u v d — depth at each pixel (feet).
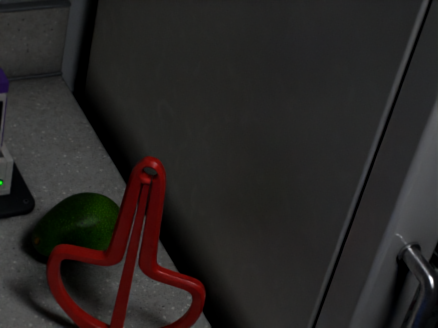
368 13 3.248
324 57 3.466
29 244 4.315
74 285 4.216
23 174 4.578
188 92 4.245
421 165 3.201
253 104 3.862
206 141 4.185
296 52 3.591
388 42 3.191
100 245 4.215
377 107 3.280
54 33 4.930
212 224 4.246
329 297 3.661
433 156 3.199
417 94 3.130
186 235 4.442
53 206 4.485
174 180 4.457
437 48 3.030
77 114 4.909
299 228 3.737
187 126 4.294
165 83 4.393
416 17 3.074
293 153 3.697
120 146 4.840
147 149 4.620
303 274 3.760
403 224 3.346
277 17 3.653
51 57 5.005
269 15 3.691
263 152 3.855
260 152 3.872
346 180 3.468
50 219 4.169
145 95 4.559
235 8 3.865
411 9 3.085
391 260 3.438
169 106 4.395
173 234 4.538
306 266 3.736
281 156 3.762
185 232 4.446
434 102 3.077
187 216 4.410
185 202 4.406
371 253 3.428
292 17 3.580
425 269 3.371
